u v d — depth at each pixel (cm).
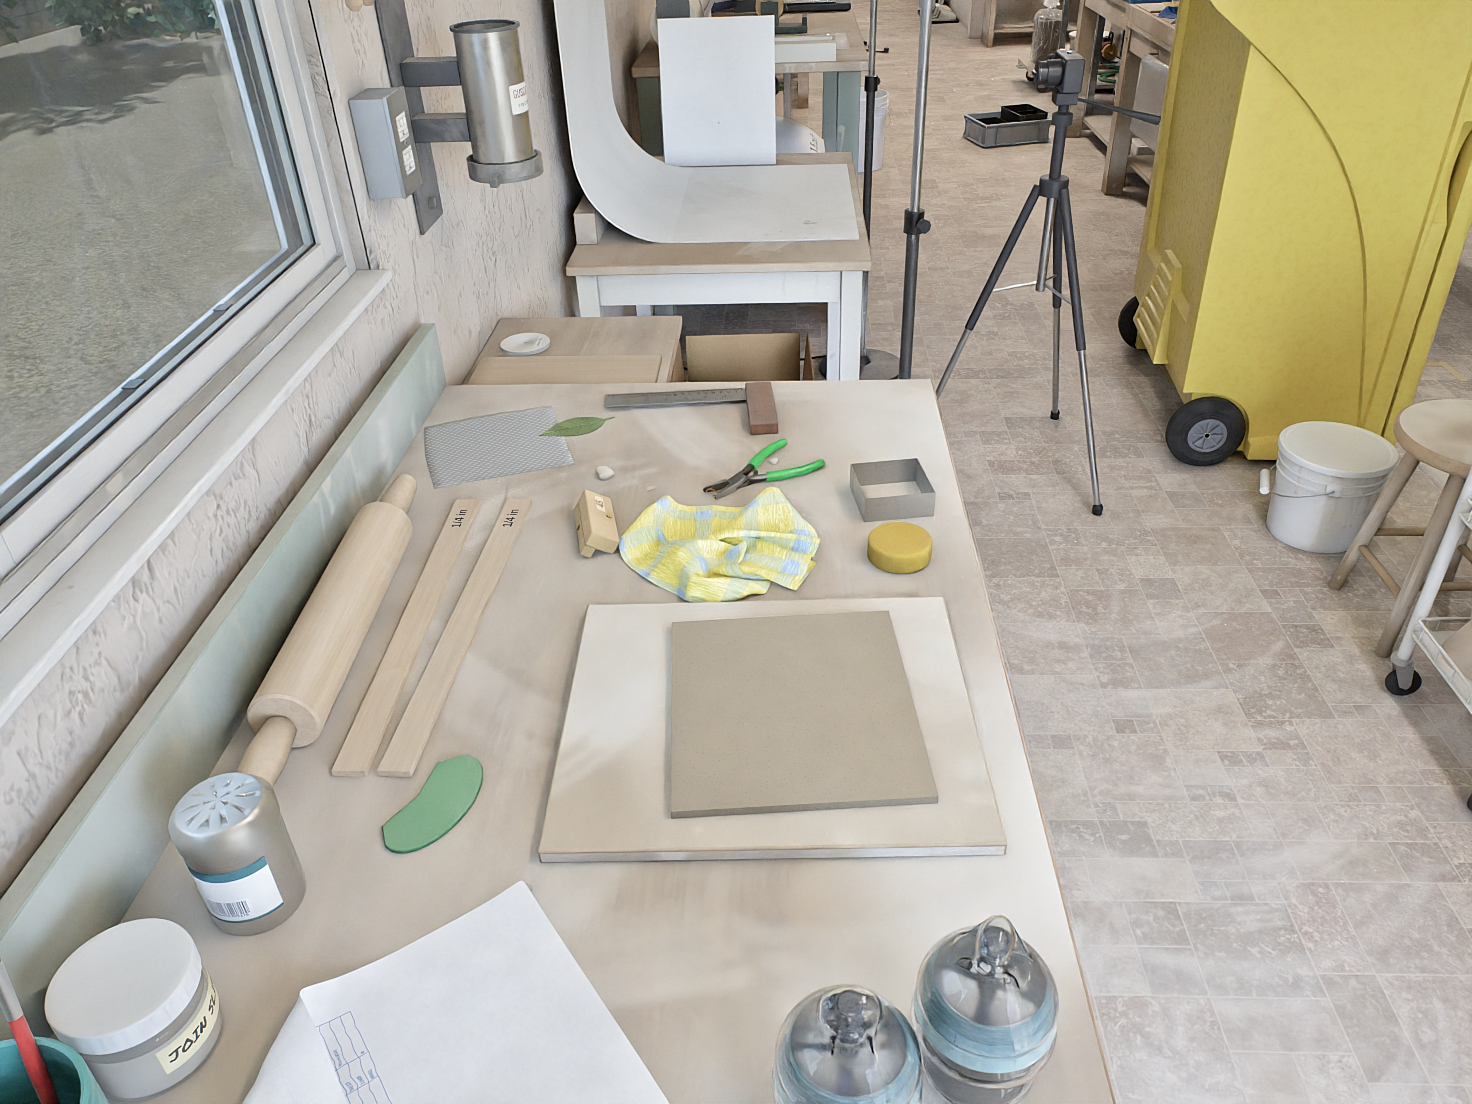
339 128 125.1
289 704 87.1
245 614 93.4
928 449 128.7
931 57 809.2
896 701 89.2
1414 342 269.2
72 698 76.8
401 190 130.3
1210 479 290.3
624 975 71.1
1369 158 248.5
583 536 112.5
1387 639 225.9
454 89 164.7
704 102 285.1
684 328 389.7
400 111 129.1
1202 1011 162.5
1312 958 169.3
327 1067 64.6
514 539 114.6
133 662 83.9
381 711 92.5
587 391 145.2
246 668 93.6
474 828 82.1
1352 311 270.2
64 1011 62.5
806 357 275.3
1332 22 234.4
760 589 105.2
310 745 90.2
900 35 895.1
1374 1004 162.5
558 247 237.6
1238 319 274.9
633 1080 65.1
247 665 93.8
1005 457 303.9
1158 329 305.7
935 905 74.9
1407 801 195.0
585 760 85.8
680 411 139.3
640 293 234.5
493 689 95.3
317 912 76.1
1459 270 411.3
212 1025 67.0
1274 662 227.8
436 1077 65.7
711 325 391.2
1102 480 291.8
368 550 104.4
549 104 229.4
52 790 74.7
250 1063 66.9
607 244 240.0
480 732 90.8
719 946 72.7
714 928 73.9
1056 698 220.8
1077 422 319.8
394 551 107.5
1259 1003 163.2
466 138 144.3
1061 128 250.3
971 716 88.5
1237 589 249.3
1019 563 260.9
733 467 126.7
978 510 281.3
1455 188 251.2
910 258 204.2
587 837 79.3
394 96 127.1
